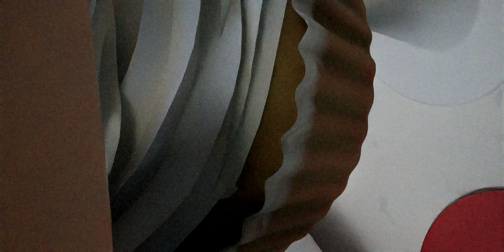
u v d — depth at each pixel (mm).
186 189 101
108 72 99
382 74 230
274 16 106
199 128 101
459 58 216
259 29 106
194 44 98
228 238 111
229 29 102
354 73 125
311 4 113
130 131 101
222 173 106
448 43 214
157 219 101
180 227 106
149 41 99
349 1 128
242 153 106
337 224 253
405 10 199
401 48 225
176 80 98
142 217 102
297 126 108
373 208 245
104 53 99
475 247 226
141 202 103
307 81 108
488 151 220
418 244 239
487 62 212
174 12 101
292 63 108
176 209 106
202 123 101
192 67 101
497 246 222
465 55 215
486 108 218
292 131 108
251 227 112
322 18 117
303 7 112
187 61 97
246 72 104
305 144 114
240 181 108
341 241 254
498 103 215
